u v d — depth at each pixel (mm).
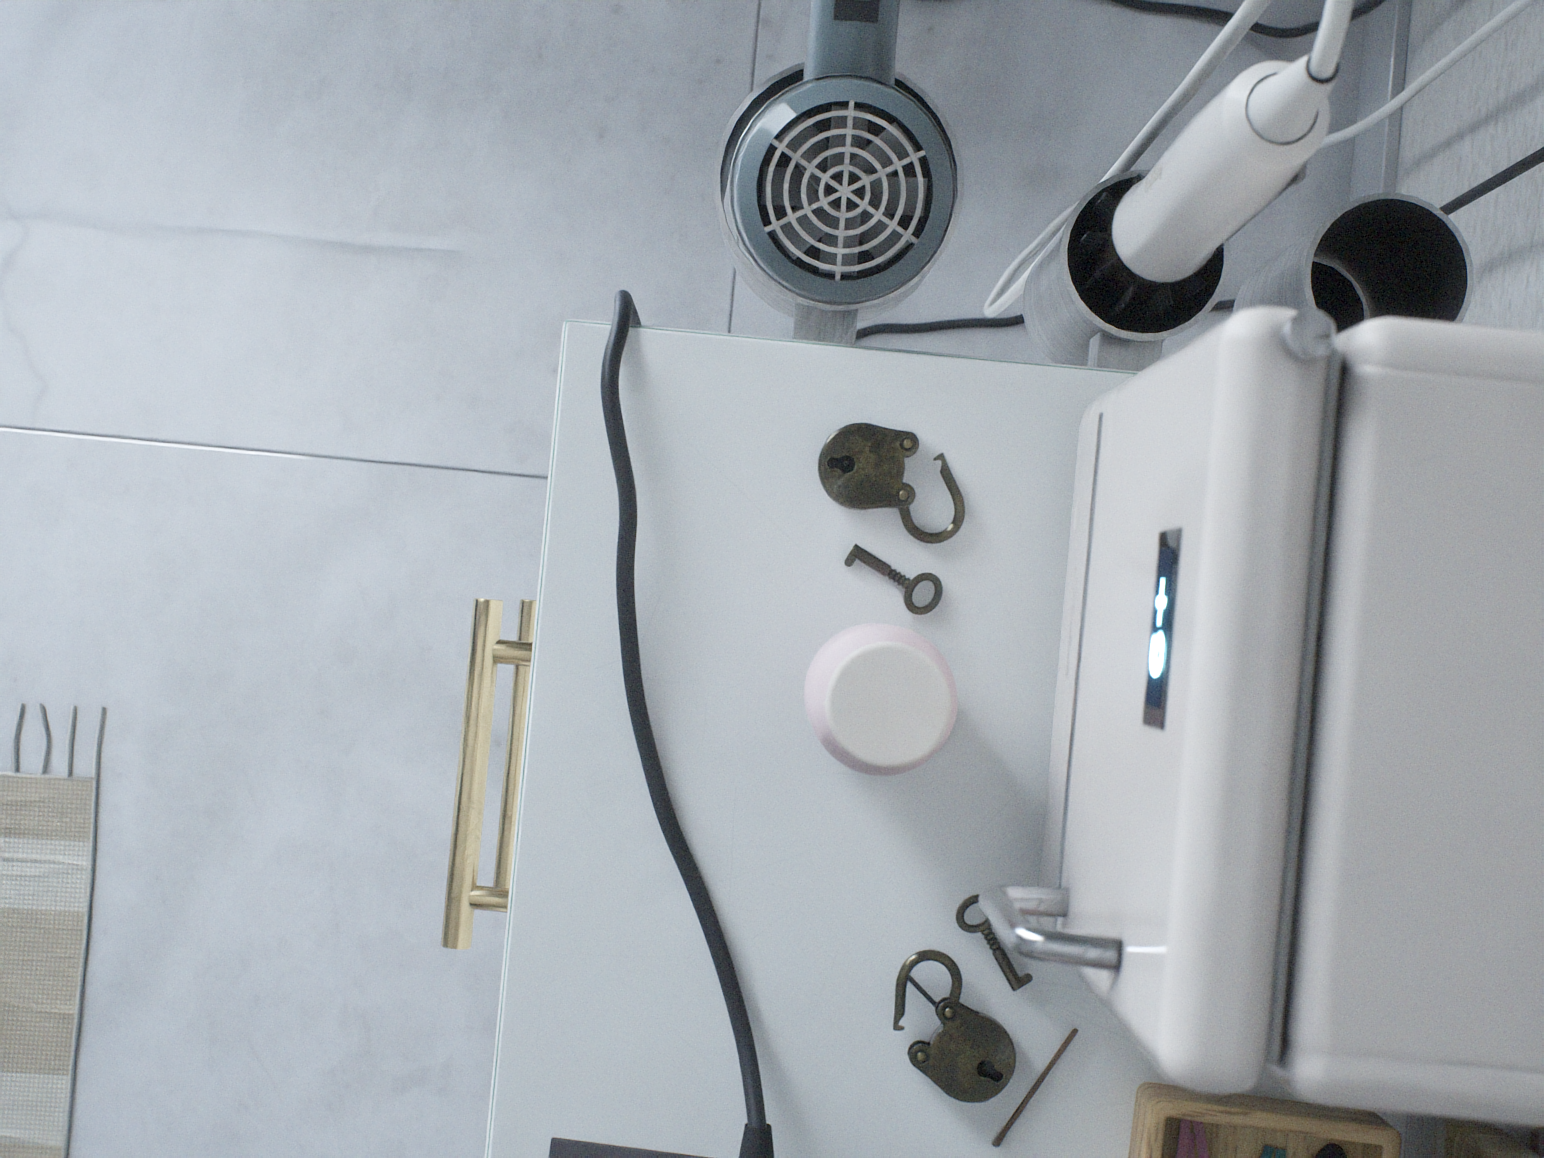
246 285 1531
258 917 1523
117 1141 1520
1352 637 509
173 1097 1521
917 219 748
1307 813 515
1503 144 1237
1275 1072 528
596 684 766
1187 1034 508
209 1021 1522
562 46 1534
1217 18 1526
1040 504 767
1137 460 619
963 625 766
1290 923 515
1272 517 508
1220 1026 506
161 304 1531
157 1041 1522
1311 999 508
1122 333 812
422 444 1529
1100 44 1533
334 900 1523
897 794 765
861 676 668
